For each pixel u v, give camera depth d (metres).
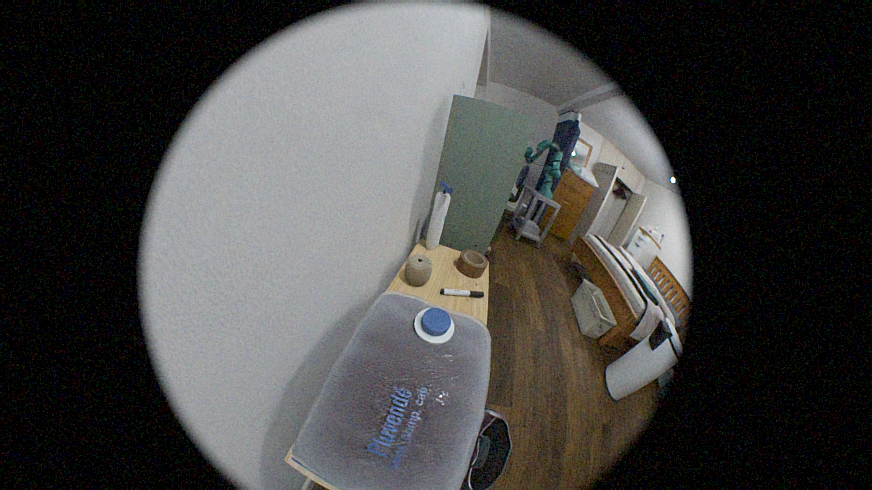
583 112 0.961
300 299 0.190
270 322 0.146
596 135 1.318
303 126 0.100
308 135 0.111
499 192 0.539
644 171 0.902
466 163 0.517
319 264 0.209
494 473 0.239
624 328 0.712
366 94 0.139
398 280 0.504
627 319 0.692
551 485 0.248
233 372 0.095
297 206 0.141
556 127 1.625
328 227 0.202
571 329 1.044
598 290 1.138
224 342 0.087
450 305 0.465
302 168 0.126
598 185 1.718
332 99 0.106
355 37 0.060
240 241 0.093
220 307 0.083
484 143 0.451
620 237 1.834
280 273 0.148
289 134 0.093
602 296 1.063
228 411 0.077
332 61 0.071
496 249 1.720
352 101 0.130
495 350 0.880
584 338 0.980
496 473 0.229
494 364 0.815
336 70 0.083
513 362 0.828
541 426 0.535
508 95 1.663
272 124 0.073
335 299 0.277
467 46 0.285
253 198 0.091
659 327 0.320
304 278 0.188
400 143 0.282
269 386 0.148
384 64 0.122
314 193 0.156
